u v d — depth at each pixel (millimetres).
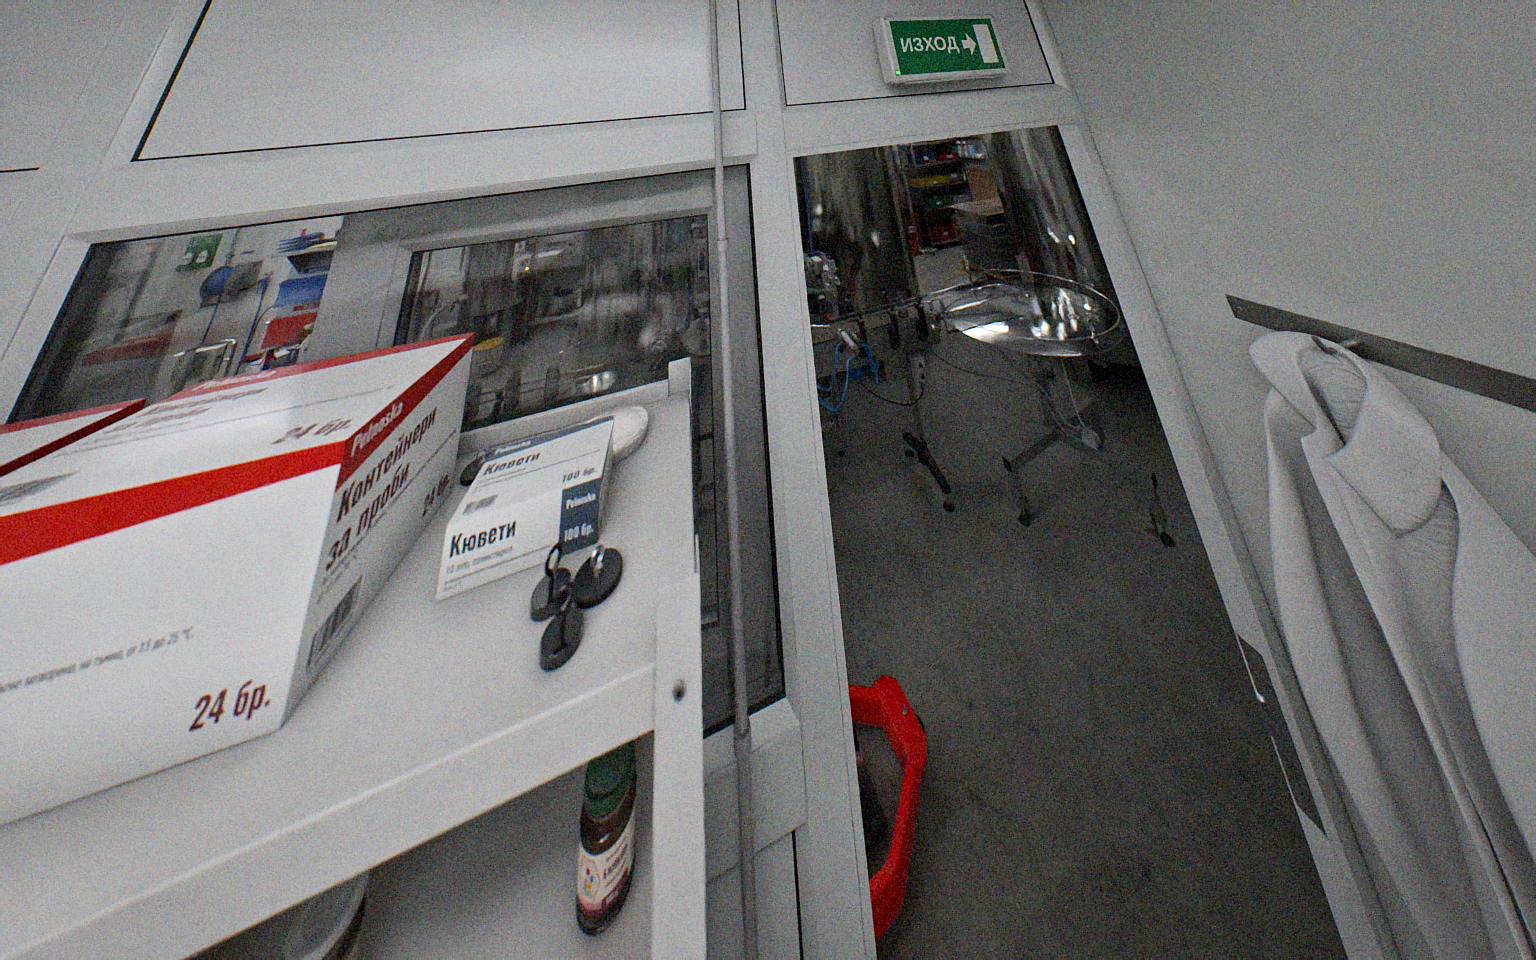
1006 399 2856
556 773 256
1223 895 1024
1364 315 594
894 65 834
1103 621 1586
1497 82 496
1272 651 671
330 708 277
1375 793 508
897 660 1535
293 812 233
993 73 892
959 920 1027
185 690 267
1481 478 508
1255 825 1116
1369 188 589
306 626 288
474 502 376
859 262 3531
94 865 221
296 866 223
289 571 293
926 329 2437
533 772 254
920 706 1408
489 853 380
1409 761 530
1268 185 690
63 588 273
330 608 306
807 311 692
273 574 291
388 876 374
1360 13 596
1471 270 513
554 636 298
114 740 256
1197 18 783
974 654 1529
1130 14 900
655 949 240
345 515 321
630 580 339
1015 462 2070
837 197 3744
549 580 333
